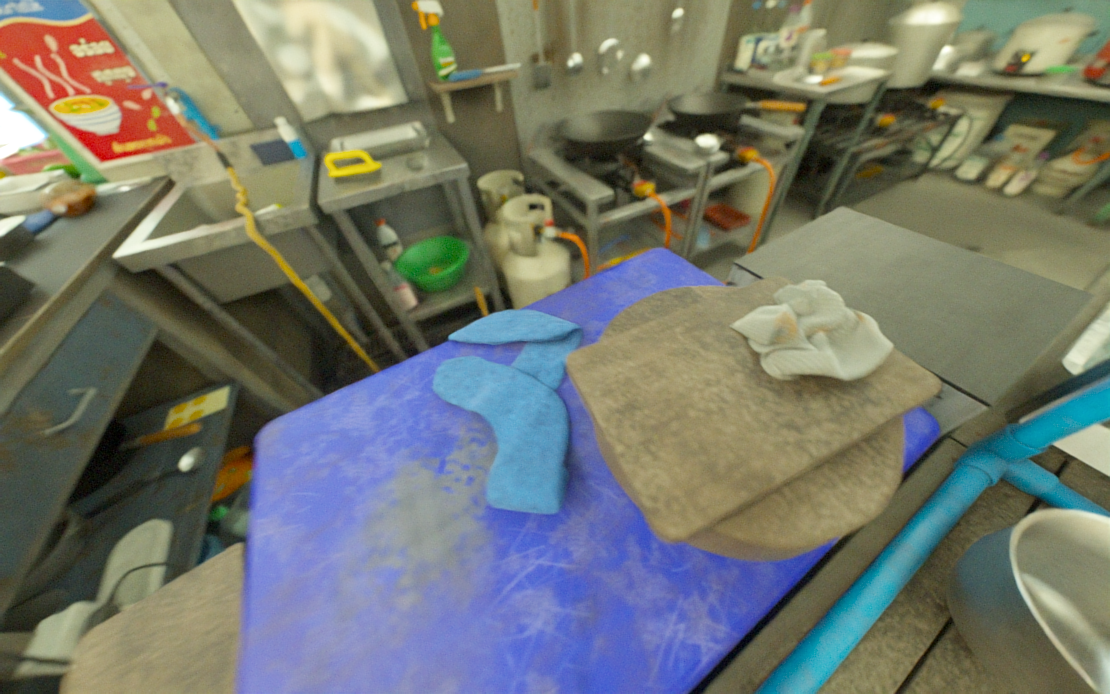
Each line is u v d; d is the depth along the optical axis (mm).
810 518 242
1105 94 1831
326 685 256
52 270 761
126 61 1008
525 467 330
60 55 952
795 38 1913
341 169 1057
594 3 1450
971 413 363
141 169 1161
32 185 1058
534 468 329
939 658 300
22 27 900
